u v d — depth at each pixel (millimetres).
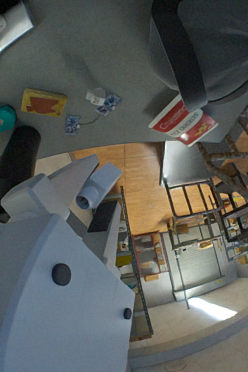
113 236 106
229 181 511
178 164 1321
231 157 616
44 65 122
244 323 1950
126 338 56
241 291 3925
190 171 1479
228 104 285
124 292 66
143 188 2250
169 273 5456
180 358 1626
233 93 107
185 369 1315
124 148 1376
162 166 1308
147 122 317
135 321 1906
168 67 125
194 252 5843
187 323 2955
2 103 137
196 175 1583
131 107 268
